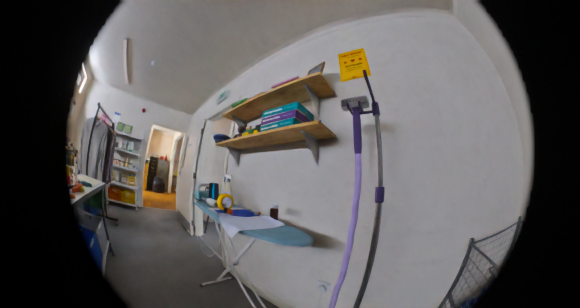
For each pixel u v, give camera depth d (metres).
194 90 2.089
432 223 0.437
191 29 0.886
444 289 0.210
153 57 1.029
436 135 0.514
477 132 0.350
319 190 0.820
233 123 1.530
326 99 0.929
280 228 0.649
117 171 1.335
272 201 0.994
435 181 0.482
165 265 0.716
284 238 0.522
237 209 0.905
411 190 0.547
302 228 0.819
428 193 0.491
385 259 0.515
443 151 0.480
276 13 0.915
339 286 0.374
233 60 1.523
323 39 1.086
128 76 1.078
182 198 2.090
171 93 2.045
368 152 0.712
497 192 0.197
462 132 0.418
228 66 1.624
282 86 0.852
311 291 0.655
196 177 1.973
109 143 0.572
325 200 0.786
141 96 1.833
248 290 0.878
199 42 1.110
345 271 0.396
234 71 1.740
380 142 0.526
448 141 0.469
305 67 1.115
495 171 0.235
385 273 0.483
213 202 0.837
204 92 2.195
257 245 0.986
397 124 0.648
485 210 0.238
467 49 0.328
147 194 2.825
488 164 0.281
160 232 1.315
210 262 1.179
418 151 0.562
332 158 0.820
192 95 2.242
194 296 0.528
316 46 1.111
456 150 0.434
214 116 2.063
